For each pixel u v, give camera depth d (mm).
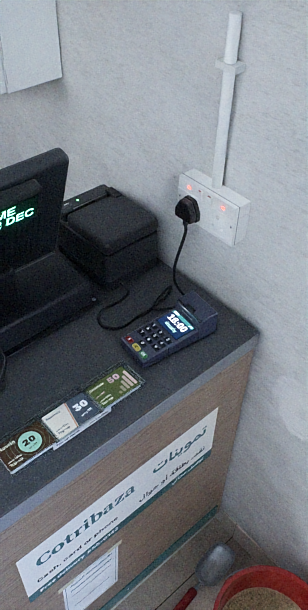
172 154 1149
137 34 1066
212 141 1045
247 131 970
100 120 1287
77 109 1338
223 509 1739
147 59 1076
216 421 1290
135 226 1188
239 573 1450
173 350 1109
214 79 972
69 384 1061
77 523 1086
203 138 1059
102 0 1096
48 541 1045
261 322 1180
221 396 1228
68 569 1179
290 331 1123
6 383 1056
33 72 1262
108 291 1242
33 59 1245
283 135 916
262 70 889
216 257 1194
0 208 890
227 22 897
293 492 1389
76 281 1166
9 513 887
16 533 948
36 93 1447
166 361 1105
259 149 968
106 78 1199
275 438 1340
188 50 987
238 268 1156
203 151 1076
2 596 1042
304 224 969
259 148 967
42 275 1177
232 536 1769
